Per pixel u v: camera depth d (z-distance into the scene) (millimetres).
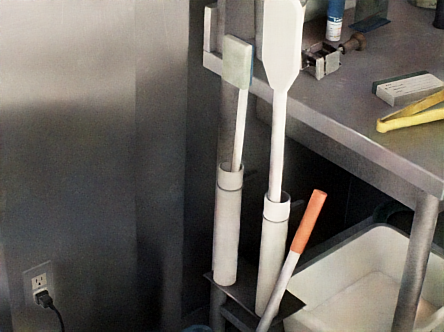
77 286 1966
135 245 2035
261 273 1846
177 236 2121
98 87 1755
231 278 1983
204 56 1873
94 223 1915
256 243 2422
